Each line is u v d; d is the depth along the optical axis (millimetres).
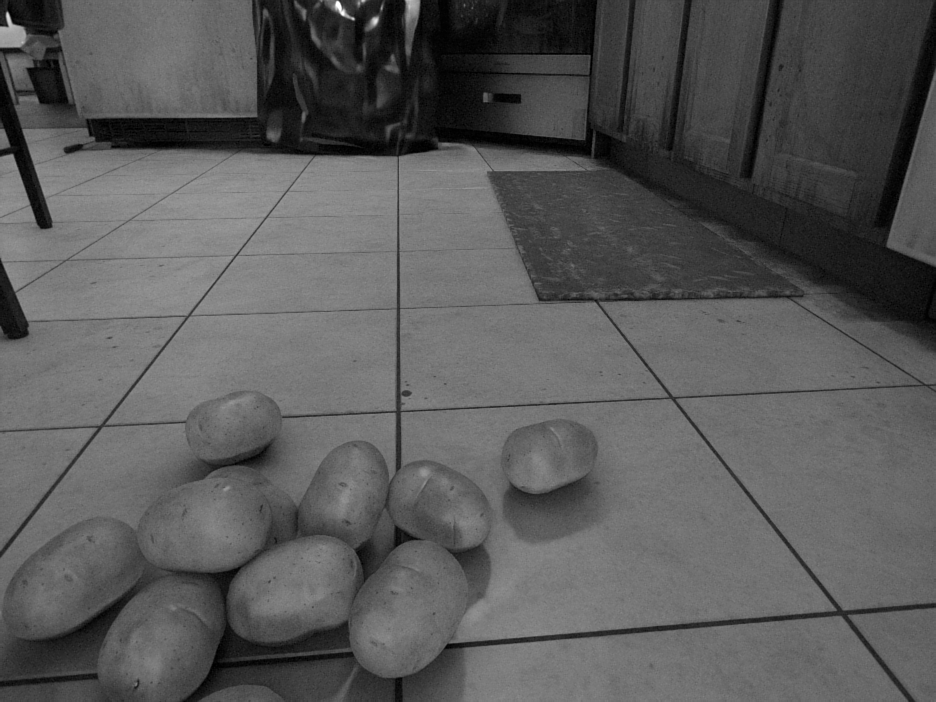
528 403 714
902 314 952
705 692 391
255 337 875
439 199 1687
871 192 890
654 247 1242
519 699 387
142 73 2371
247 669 406
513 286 1065
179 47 2348
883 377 770
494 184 1824
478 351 835
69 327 906
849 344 856
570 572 482
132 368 790
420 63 2287
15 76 5927
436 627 383
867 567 487
